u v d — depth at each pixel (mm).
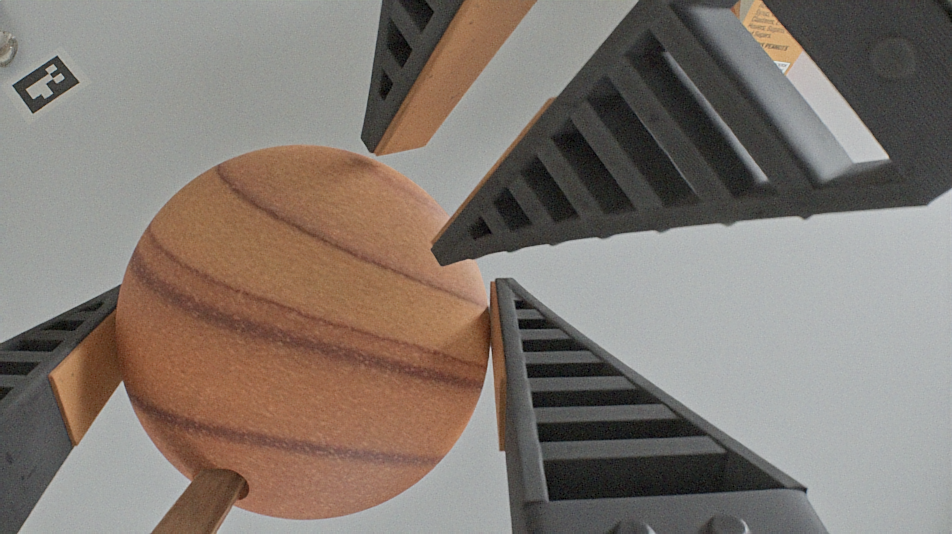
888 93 56
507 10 98
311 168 121
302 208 118
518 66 510
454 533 352
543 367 107
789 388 405
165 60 489
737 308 429
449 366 123
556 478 85
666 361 408
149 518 341
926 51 53
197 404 116
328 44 506
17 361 103
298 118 471
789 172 65
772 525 71
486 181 98
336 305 116
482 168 463
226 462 118
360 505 124
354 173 122
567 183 87
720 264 443
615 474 85
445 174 458
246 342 115
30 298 392
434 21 96
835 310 434
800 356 416
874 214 474
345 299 117
